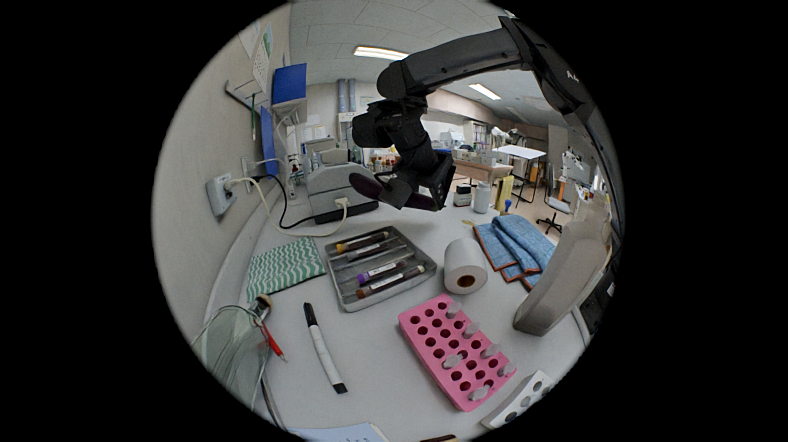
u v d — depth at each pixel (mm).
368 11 485
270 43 260
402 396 81
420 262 264
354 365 117
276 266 249
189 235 90
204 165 136
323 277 244
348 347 138
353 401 74
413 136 212
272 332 136
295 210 523
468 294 194
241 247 245
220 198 177
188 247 83
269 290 195
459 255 193
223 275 148
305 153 795
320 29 640
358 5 367
